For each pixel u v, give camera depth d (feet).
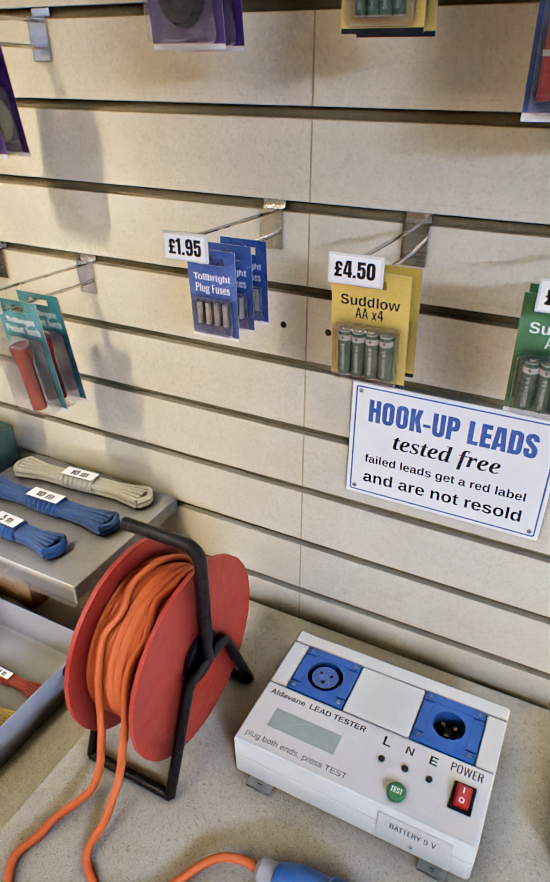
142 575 2.539
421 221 2.334
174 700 2.542
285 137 2.412
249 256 2.308
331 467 3.017
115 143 2.752
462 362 2.497
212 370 3.076
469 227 2.297
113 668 2.414
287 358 2.904
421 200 2.294
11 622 3.877
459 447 2.654
